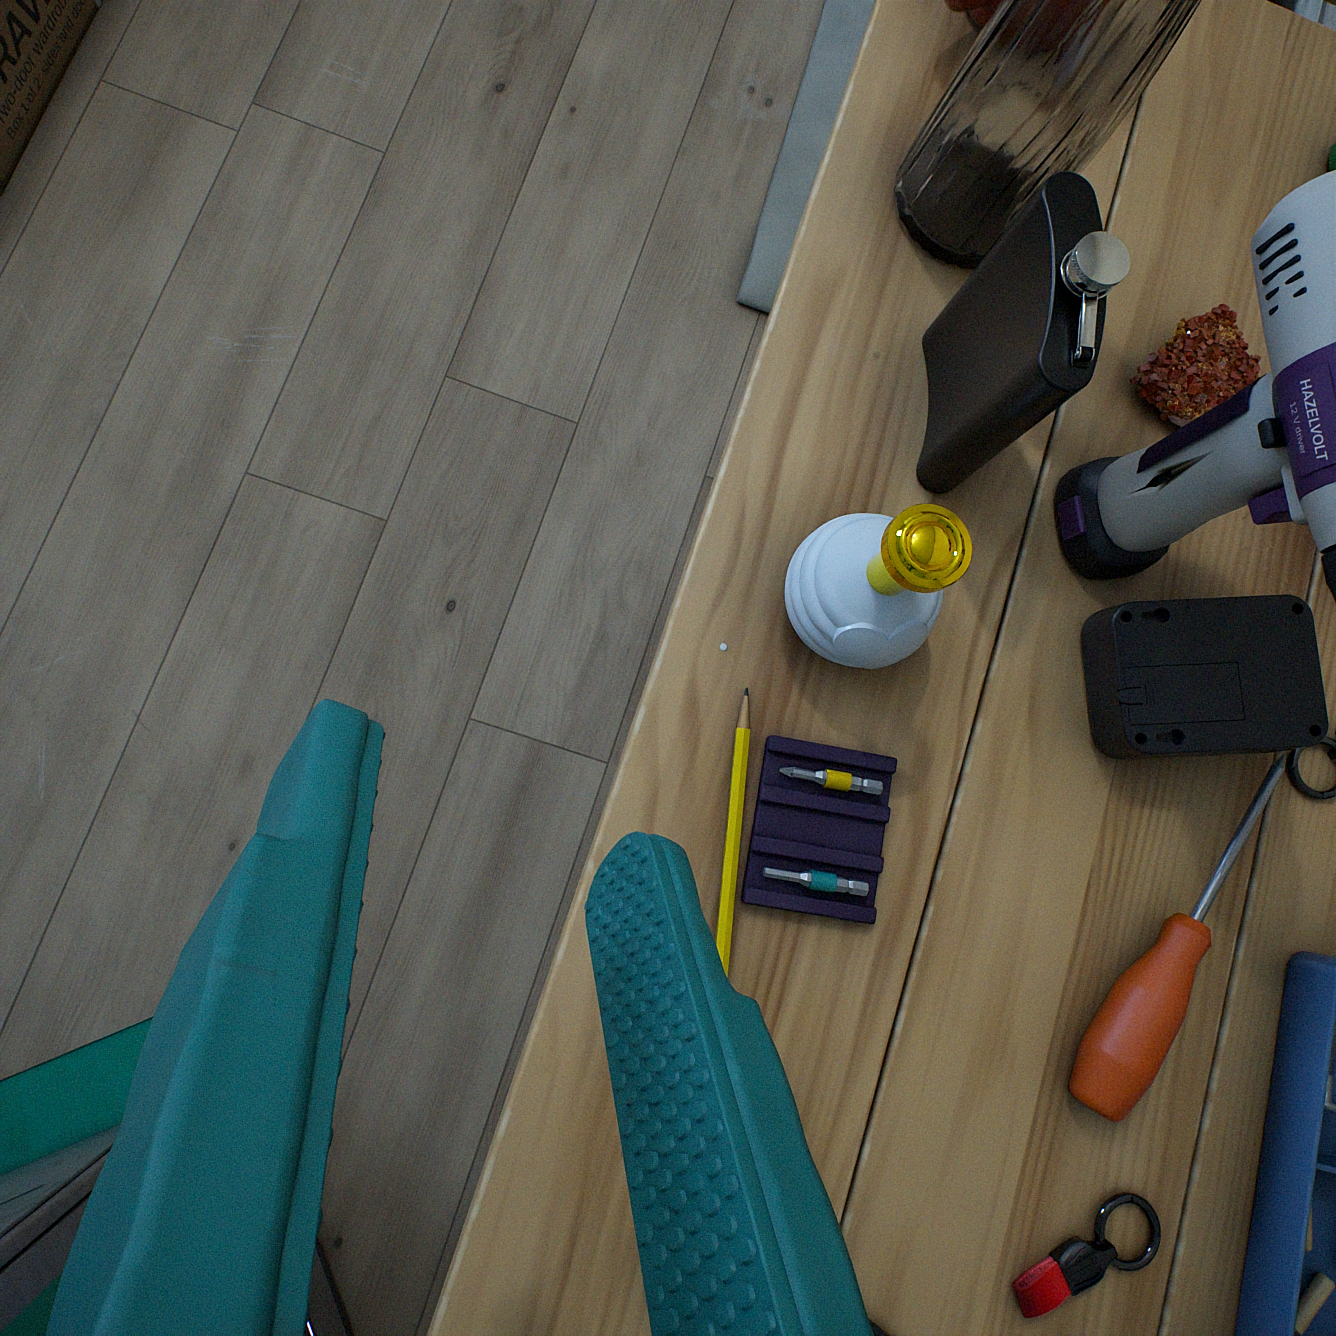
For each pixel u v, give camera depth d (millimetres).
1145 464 408
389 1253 1057
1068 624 463
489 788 1143
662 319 1260
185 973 108
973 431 399
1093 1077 412
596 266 1257
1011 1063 428
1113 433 481
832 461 457
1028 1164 423
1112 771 455
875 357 468
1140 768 457
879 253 477
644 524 1216
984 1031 429
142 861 1078
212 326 1174
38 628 1097
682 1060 140
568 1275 390
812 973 422
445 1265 1063
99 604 1110
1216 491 372
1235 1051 444
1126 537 429
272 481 1158
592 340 1242
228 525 1143
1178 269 501
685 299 1268
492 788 1143
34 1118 898
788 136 1320
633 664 1189
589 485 1213
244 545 1143
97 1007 1051
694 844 422
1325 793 464
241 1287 75
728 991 152
